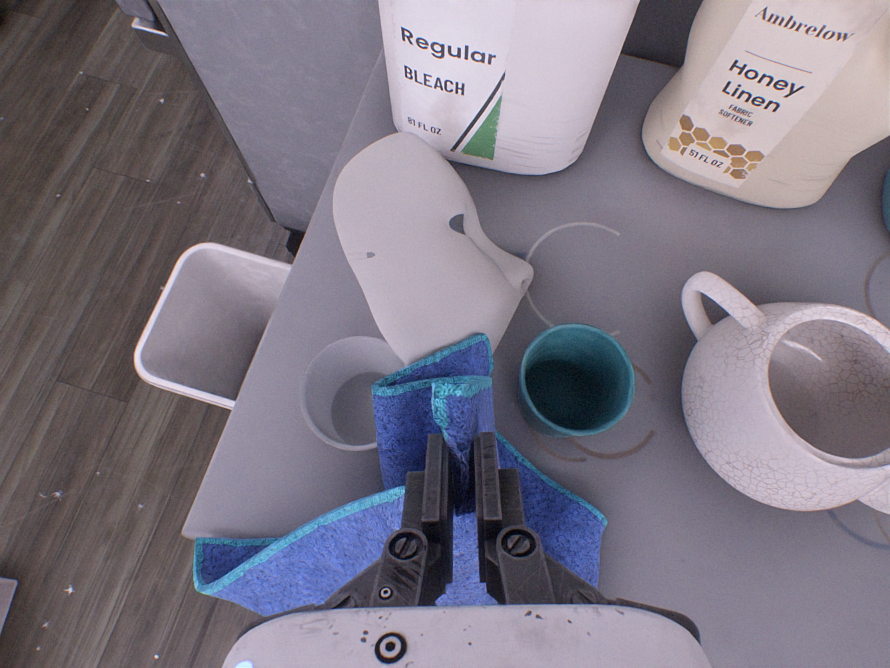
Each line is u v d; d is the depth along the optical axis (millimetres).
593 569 340
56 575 1190
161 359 988
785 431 303
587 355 375
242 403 391
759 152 380
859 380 375
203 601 1177
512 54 327
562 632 115
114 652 1148
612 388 362
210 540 354
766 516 371
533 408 328
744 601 356
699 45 345
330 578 292
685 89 378
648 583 359
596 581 342
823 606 356
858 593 358
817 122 344
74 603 1174
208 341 1122
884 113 330
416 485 181
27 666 1140
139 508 1229
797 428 381
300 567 297
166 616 1168
